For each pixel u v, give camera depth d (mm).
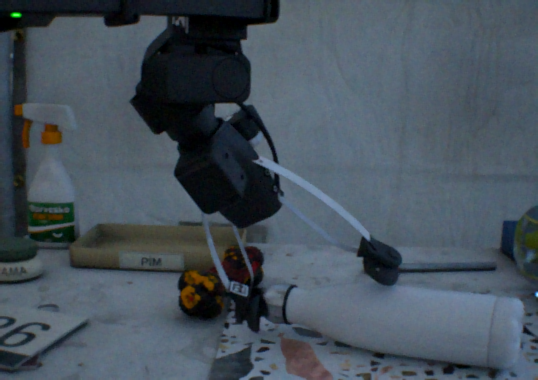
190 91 522
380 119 1263
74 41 1232
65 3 436
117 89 1249
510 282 933
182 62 515
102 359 661
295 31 1224
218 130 596
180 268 958
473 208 1273
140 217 1299
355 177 1281
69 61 1240
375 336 660
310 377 631
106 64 1233
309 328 756
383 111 1261
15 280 878
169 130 590
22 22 443
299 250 1094
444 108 1254
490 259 1052
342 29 1218
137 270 965
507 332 606
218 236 1111
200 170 578
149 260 958
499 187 1275
